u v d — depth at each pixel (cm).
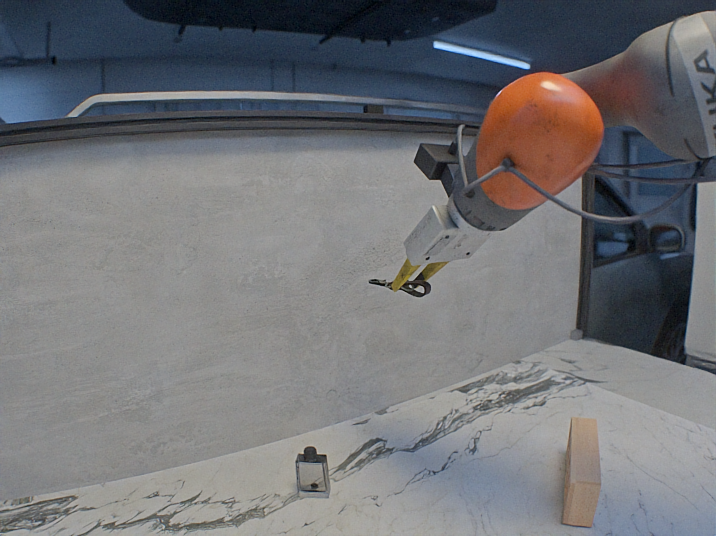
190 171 71.4
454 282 103.8
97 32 296.6
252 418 82.9
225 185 74.8
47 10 236.2
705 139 33.0
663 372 101.8
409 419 93.0
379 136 88.6
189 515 63.0
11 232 57.8
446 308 103.6
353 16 188.9
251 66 439.3
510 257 112.7
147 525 59.7
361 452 81.5
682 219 454.0
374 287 92.8
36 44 288.8
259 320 81.2
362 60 471.8
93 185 63.7
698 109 31.5
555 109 39.6
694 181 37.3
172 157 69.5
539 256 118.9
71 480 66.1
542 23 339.7
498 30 366.3
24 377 60.9
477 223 54.0
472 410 94.8
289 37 378.1
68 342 64.4
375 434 87.7
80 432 66.6
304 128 79.4
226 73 427.1
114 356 68.6
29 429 61.8
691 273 214.4
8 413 59.8
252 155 76.4
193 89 412.7
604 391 96.5
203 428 78.1
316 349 87.9
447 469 74.5
